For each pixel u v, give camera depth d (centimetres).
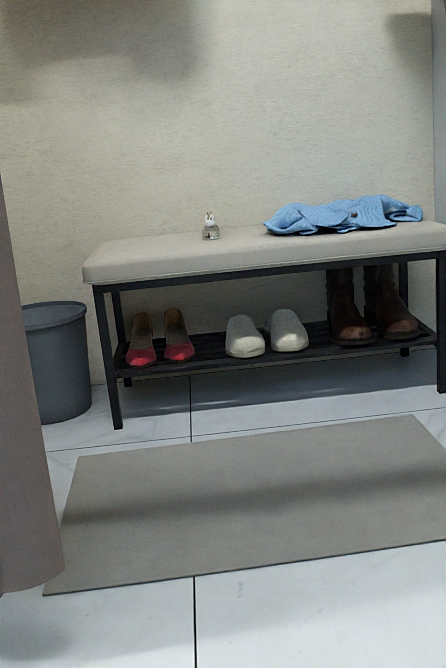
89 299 193.3
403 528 113.6
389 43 179.1
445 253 159.7
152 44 175.5
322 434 152.2
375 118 184.3
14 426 81.7
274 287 195.8
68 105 178.3
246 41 176.7
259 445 149.8
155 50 175.9
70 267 190.4
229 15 174.7
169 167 184.5
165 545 115.4
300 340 168.4
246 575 106.3
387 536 111.8
